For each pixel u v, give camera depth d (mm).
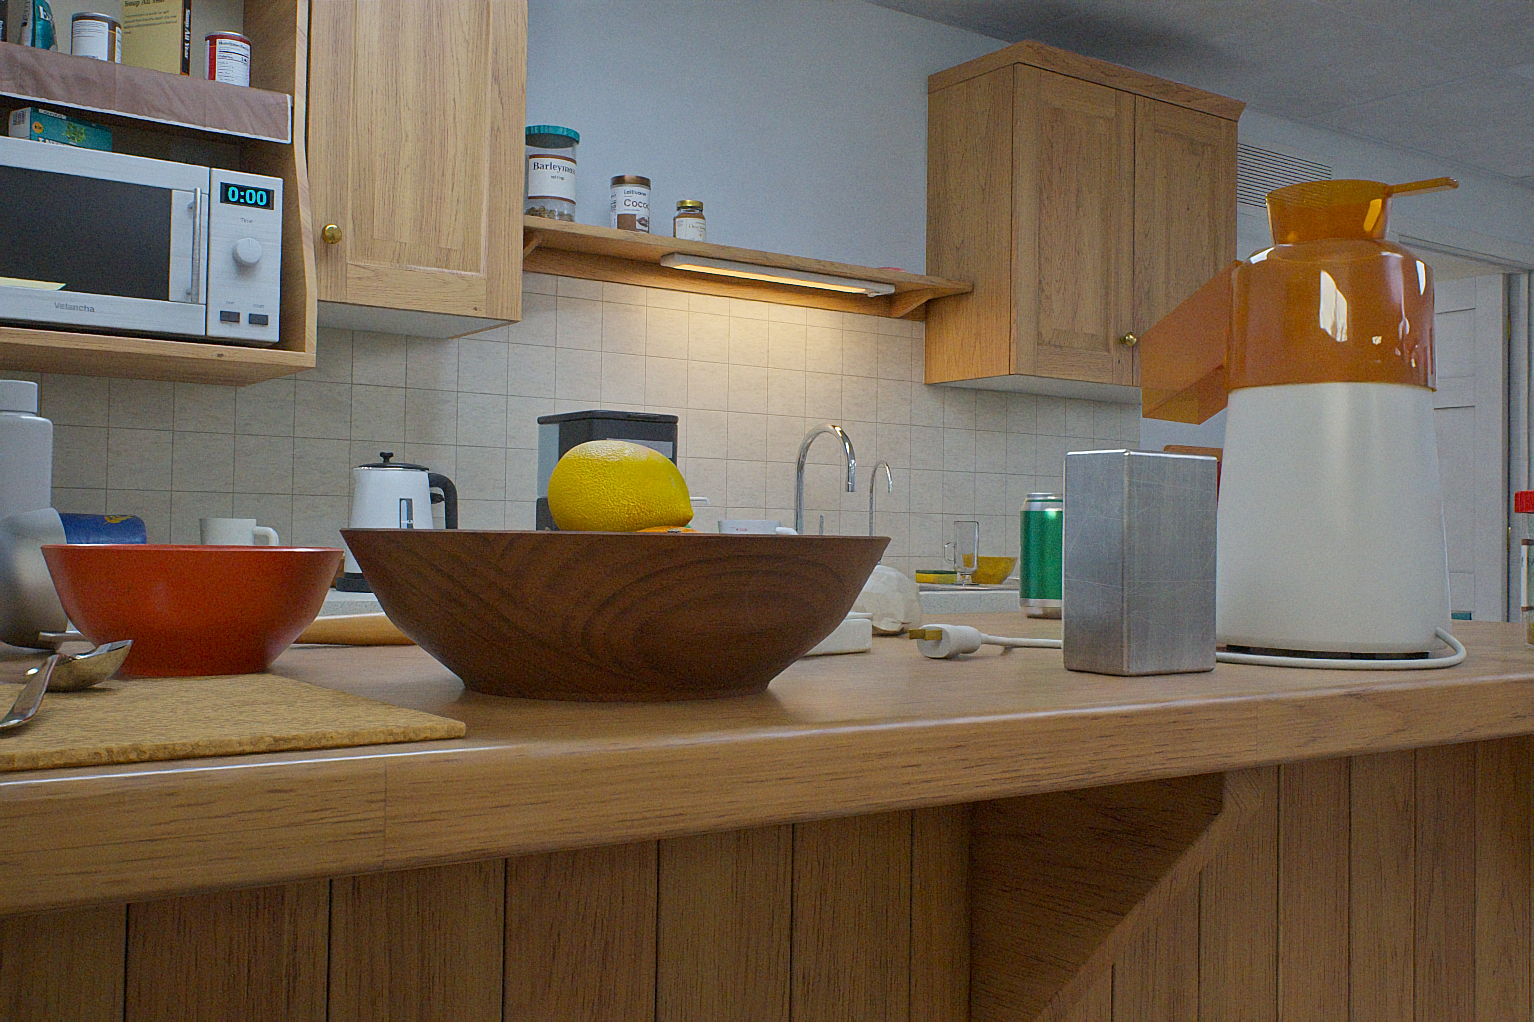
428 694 685
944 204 3643
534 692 670
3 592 847
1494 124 4579
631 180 3071
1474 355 5596
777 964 878
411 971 749
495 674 669
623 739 551
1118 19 3712
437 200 2622
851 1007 910
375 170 2558
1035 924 919
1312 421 1004
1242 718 753
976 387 3748
